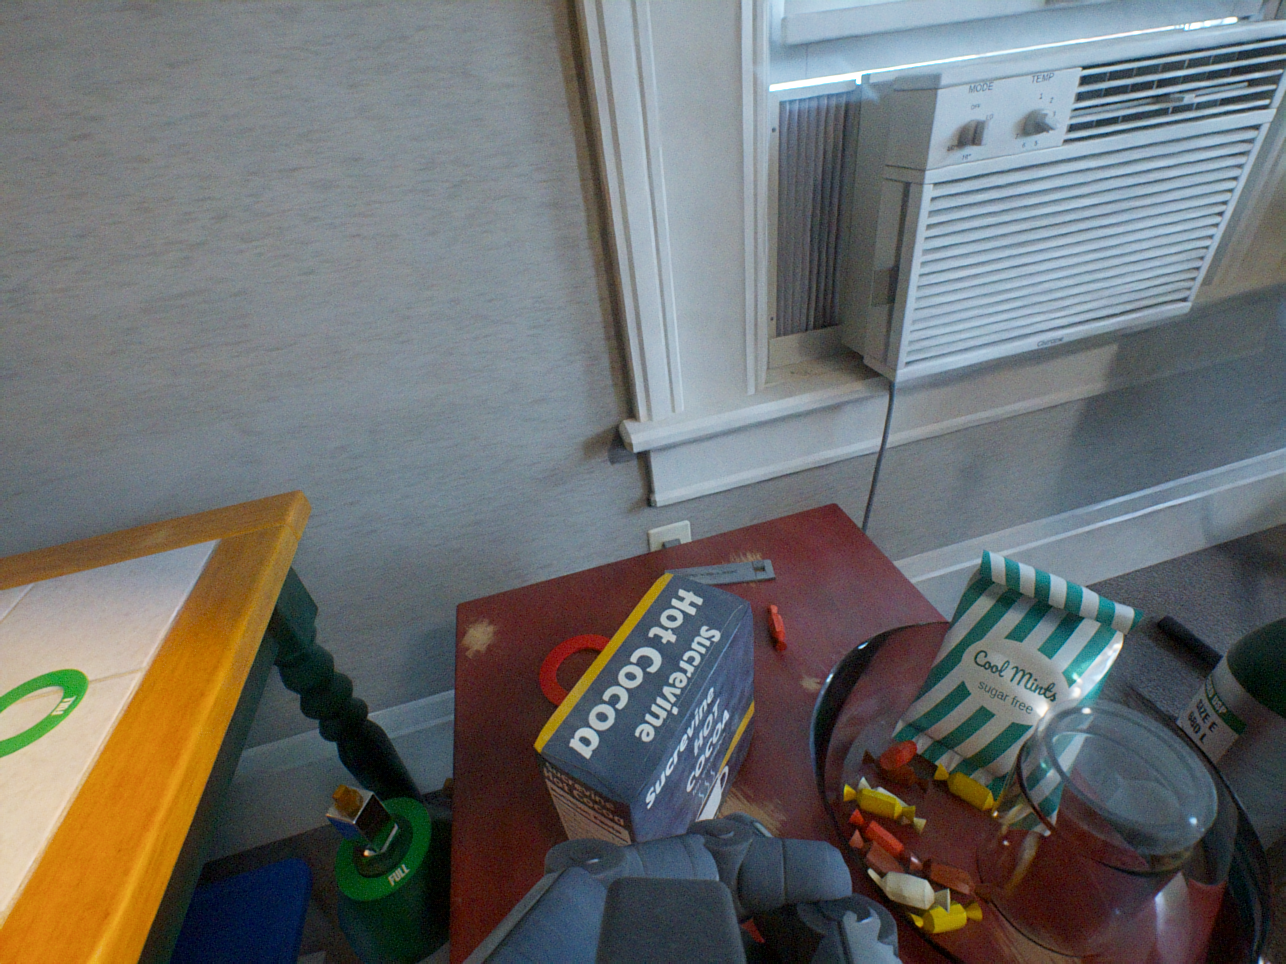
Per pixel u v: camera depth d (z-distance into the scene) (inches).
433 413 28.08
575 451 31.28
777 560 21.16
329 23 19.76
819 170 28.94
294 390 25.84
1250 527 53.42
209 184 21.22
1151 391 40.86
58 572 20.80
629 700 10.80
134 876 11.77
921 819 12.96
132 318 22.82
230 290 23.17
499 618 20.39
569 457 31.39
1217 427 45.14
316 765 38.04
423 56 20.86
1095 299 30.23
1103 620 12.54
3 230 20.42
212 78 19.73
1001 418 37.07
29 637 18.08
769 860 5.08
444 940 17.03
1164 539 50.60
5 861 12.27
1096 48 23.01
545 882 4.44
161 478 26.38
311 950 35.31
